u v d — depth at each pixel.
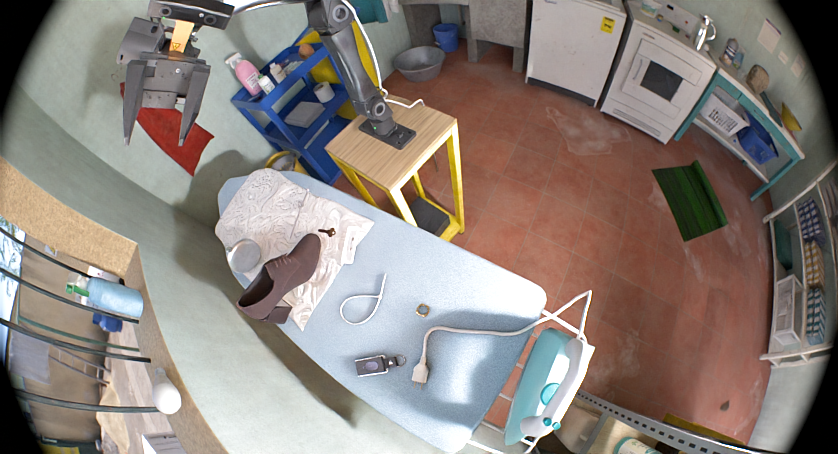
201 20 0.158
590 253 1.228
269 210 0.652
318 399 0.540
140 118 0.651
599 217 1.290
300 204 0.615
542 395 0.309
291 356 0.678
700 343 0.798
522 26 1.440
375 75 1.522
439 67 1.974
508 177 1.520
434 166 1.664
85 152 0.401
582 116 1.599
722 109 0.786
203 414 0.243
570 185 1.409
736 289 0.783
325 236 0.574
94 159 0.463
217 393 0.314
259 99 1.047
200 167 1.143
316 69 1.340
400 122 0.697
